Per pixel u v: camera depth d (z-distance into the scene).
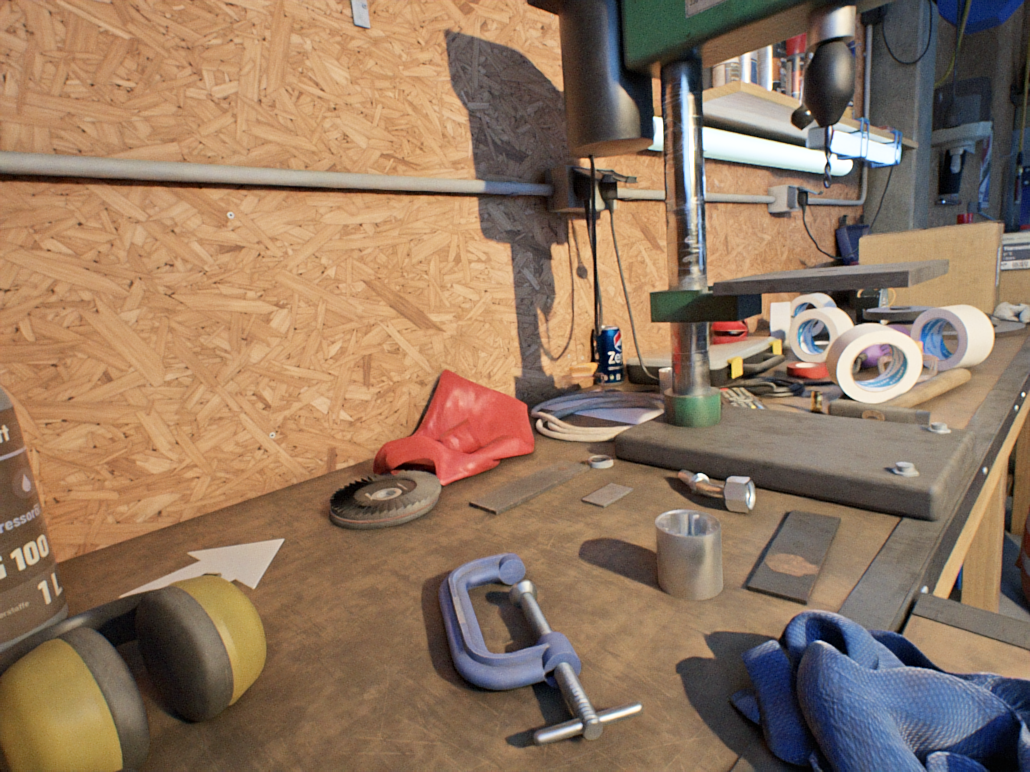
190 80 0.646
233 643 0.325
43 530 0.459
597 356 1.172
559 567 0.481
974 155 4.207
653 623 0.396
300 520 0.635
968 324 0.978
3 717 0.274
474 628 0.383
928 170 2.445
